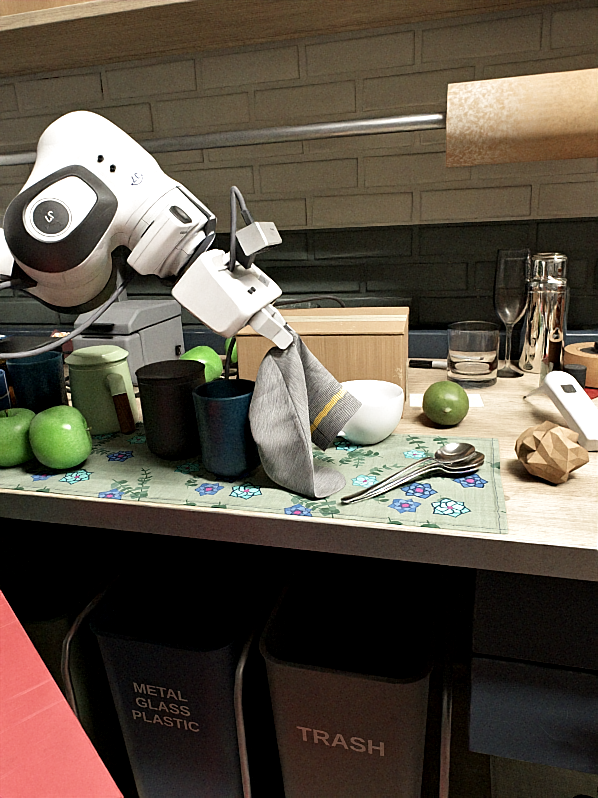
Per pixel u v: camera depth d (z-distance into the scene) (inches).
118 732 44.50
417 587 47.33
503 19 39.89
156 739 37.69
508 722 26.03
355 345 33.35
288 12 37.27
